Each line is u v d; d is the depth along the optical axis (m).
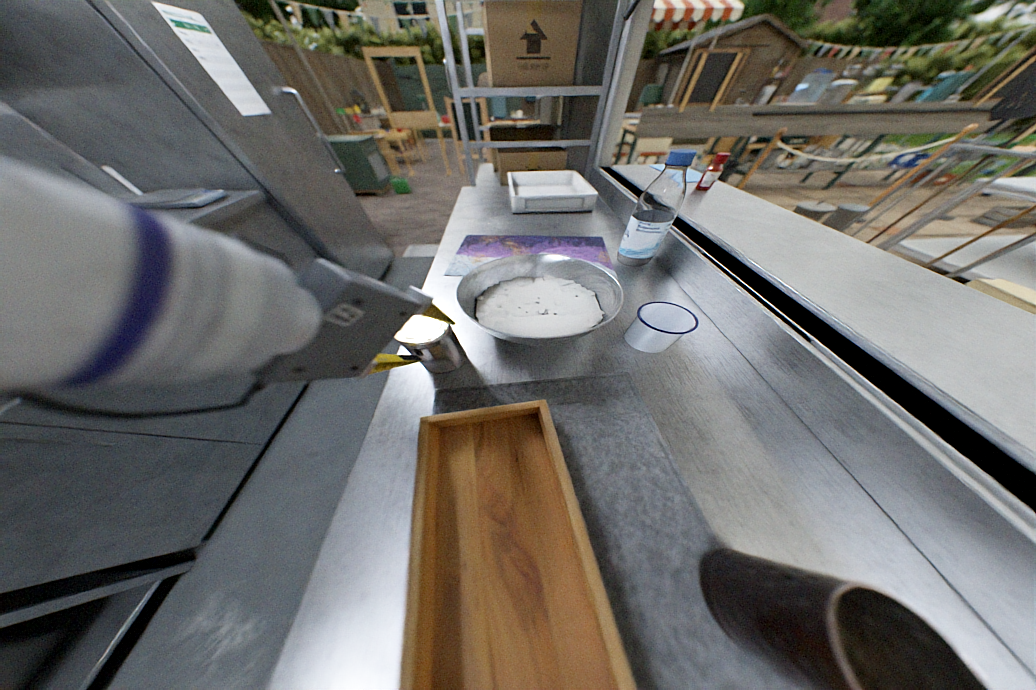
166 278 0.085
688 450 0.295
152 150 0.964
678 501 0.256
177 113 0.871
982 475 0.203
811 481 0.271
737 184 3.937
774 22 4.811
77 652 0.643
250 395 0.178
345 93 4.873
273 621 0.730
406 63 9.368
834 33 9.319
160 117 0.879
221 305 0.098
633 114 4.098
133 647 0.698
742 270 0.430
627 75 0.770
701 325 0.448
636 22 0.678
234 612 0.744
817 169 3.484
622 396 0.343
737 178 4.190
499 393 0.348
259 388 0.177
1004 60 6.703
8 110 0.836
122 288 0.077
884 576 0.218
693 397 0.345
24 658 0.604
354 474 0.280
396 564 0.227
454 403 0.338
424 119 3.895
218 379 0.912
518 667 0.177
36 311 0.066
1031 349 0.290
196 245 0.096
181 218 0.857
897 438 0.238
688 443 0.301
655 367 0.382
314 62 4.113
